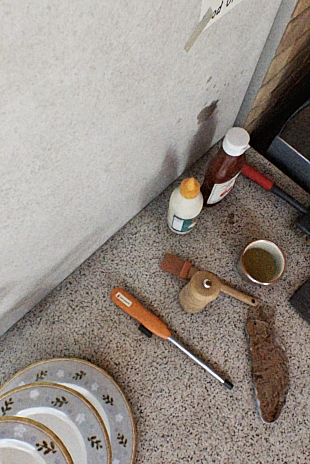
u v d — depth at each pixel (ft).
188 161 2.268
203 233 2.206
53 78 0.862
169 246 2.164
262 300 2.081
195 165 2.372
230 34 1.420
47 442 1.116
